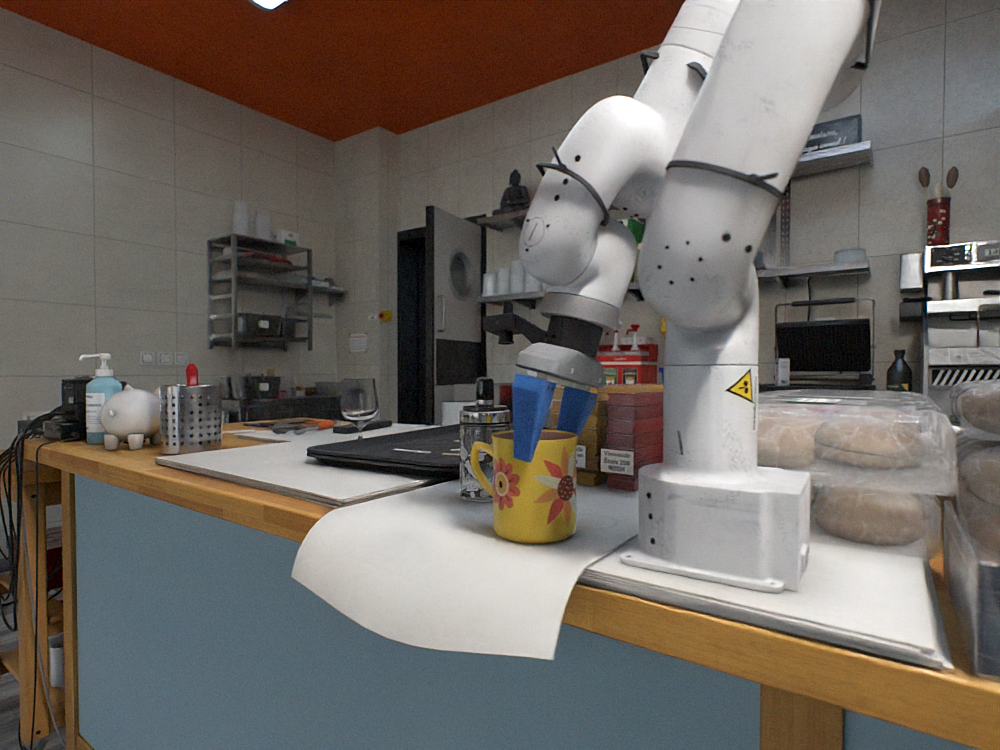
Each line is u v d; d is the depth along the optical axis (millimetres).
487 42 3185
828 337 2520
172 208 3573
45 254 3045
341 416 4169
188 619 1070
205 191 3741
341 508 659
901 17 2550
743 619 399
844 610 391
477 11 2909
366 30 3073
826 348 2548
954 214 2450
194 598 1055
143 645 1190
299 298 4270
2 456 1460
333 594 545
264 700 920
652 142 466
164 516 1122
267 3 2751
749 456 470
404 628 483
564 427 595
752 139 357
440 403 3542
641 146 462
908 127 2541
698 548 448
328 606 817
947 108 2460
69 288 3135
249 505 771
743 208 364
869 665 353
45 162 3040
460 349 3737
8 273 2919
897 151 2565
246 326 3663
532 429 496
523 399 491
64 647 1442
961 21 2428
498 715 638
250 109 3992
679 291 389
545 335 548
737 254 373
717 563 441
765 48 352
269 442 1377
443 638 457
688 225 377
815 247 2762
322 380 4518
